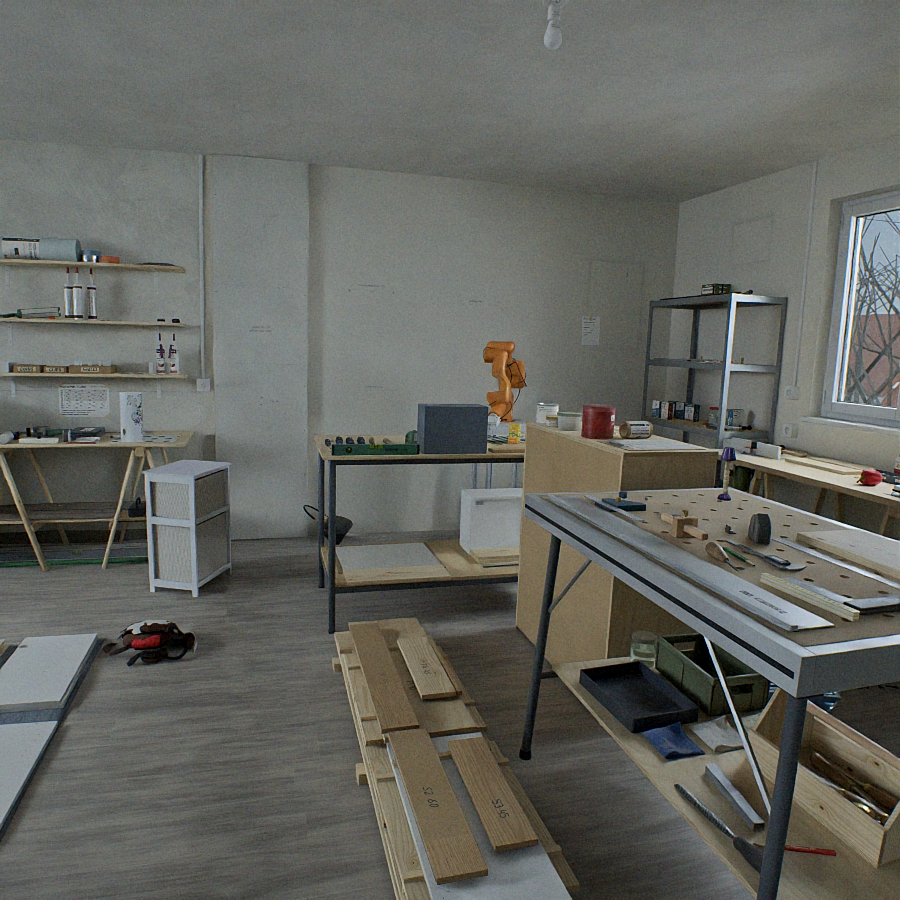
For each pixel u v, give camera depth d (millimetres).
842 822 1400
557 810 1964
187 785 2009
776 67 2583
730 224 4511
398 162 4235
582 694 2009
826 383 3821
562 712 2513
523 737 2210
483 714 2483
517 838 1593
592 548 1670
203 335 4312
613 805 1992
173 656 2839
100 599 3419
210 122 3521
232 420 4411
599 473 2427
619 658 2255
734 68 2618
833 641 1064
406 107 3232
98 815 1855
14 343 4032
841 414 3746
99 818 1843
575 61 2633
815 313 3811
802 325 3907
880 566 1425
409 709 2161
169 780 2028
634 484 2296
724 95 2904
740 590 1278
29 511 3907
